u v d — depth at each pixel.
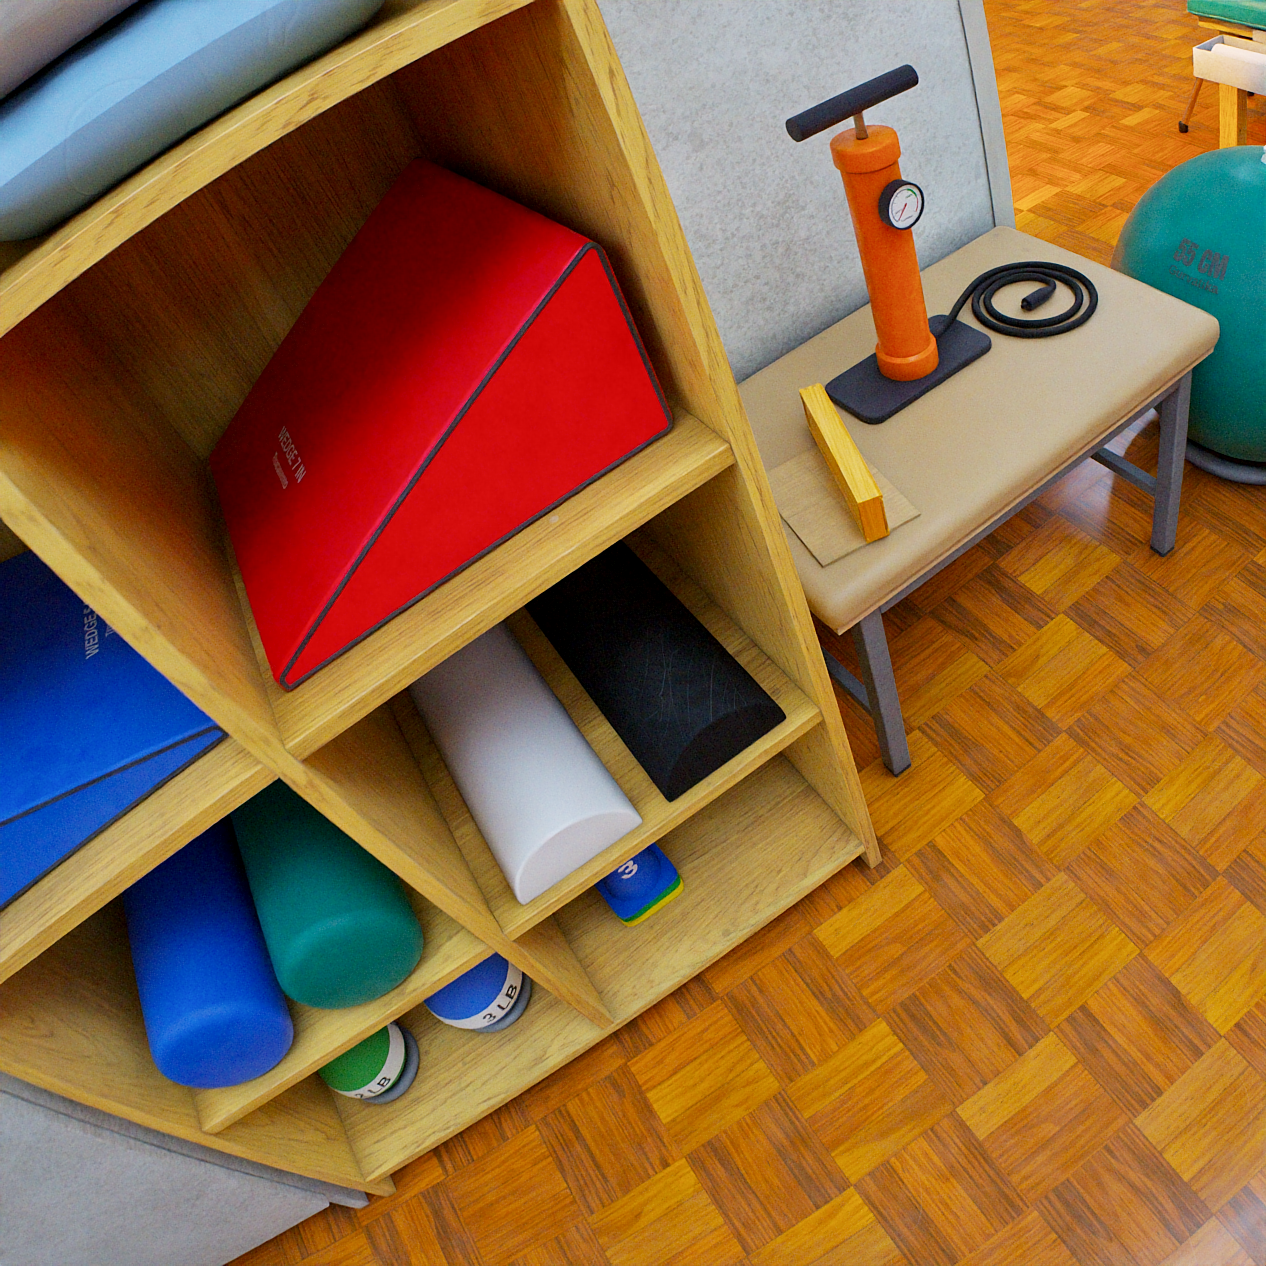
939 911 1.166
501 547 0.692
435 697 1.045
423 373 0.658
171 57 0.384
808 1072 1.096
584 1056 1.204
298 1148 1.016
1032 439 1.015
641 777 0.966
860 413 1.119
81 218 0.412
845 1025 1.118
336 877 0.842
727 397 0.648
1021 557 1.462
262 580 0.725
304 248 0.896
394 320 0.725
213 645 0.629
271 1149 0.961
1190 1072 0.926
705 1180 1.051
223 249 0.853
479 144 0.731
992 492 0.997
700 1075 1.139
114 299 0.823
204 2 0.382
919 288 1.043
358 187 0.885
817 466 1.096
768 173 1.105
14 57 0.348
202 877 0.917
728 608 1.035
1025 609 1.400
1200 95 2.224
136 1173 0.828
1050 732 1.262
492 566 0.682
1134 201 1.972
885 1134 1.017
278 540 0.729
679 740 0.895
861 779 1.324
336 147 0.848
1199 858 1.075
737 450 0.682
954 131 1.193
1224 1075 0.907
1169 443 1.194
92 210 0.412
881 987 1.132
